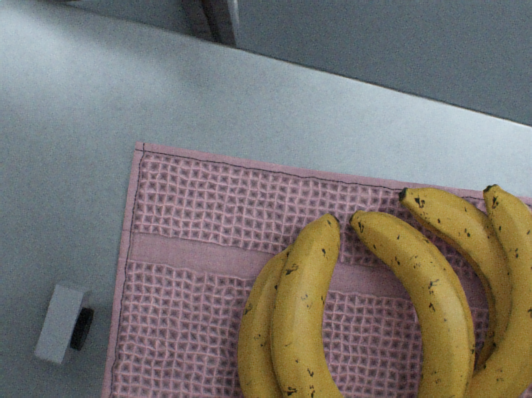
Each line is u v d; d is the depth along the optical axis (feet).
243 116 3.121
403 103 3.122
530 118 6.077
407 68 6.081
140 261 3.106
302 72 3.123
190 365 3.103
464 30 6.083
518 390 2.918
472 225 3.004
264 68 3.123
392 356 3.103
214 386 3.102
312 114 3.121
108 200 3.118
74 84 3.123
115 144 3.120
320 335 2.936
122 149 3.120
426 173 3.119
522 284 2.907
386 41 6.083
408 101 3.122
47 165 3.120
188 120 3.121
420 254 2.948
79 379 3.112
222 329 3.104
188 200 3.109
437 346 2.909
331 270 2.973
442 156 3.120
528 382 2.913
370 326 3.104
